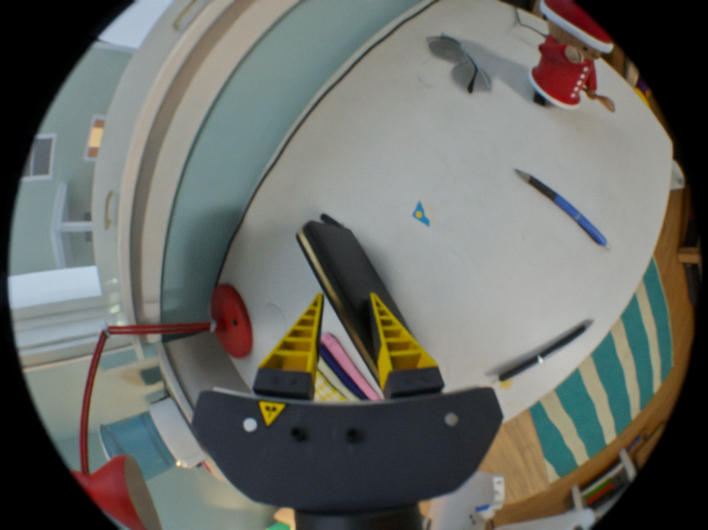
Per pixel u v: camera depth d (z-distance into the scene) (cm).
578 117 8.7
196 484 43.6
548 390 13.6
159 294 30.6
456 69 15.0
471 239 17.7
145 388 43.3
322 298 15.1
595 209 10.3
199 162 22.7
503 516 53.1
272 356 9.6
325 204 25.0
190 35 5.7
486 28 10.5
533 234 14.6
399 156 20.1
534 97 11.0
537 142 12.7
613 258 9.4
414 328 21.0
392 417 6.7
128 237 16.7
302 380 8.4
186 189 24.0
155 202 19.8
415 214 20.0
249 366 37.3
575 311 12.4
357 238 23.3
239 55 13.1
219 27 7.8
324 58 21.3
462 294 18.5
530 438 19.1
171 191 21.1
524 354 15.4
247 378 38.6
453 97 16.1
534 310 14.9
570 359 12.5
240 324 33.7
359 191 22.7
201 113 16.4
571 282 12.7
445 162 17.9
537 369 14.5
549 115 11.0
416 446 5.6
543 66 6.5
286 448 5.3
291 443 5.5
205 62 11.0
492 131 15.0
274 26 12.3
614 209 8.7
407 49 17.0
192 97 13.7
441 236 19.0
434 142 18.1
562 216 12.7
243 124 23.4
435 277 19.6
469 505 16.4
